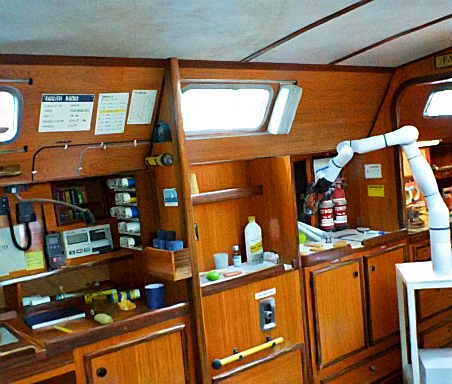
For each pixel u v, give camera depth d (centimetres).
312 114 287.8
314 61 262.9
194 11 170.8
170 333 219.4
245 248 285.4
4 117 412.3
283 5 177.9
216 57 227.2
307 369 266.5
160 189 233.9
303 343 262.6
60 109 201.3
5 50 176.1
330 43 235.8
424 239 324.2
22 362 183.6
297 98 264.0
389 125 315.9
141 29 179.1
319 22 201.5
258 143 275.2
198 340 223.2
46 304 241.8
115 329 204.6
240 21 187.9
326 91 284.5
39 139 203.0
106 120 215.5
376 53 268.1
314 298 267.2
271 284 252.4
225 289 236.1
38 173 210.5
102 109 211.8
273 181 270.3
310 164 326.9
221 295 234.8
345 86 291.4
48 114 199.6
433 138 378.1
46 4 147.0
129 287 266.8
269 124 269.9
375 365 297.6
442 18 221.4
